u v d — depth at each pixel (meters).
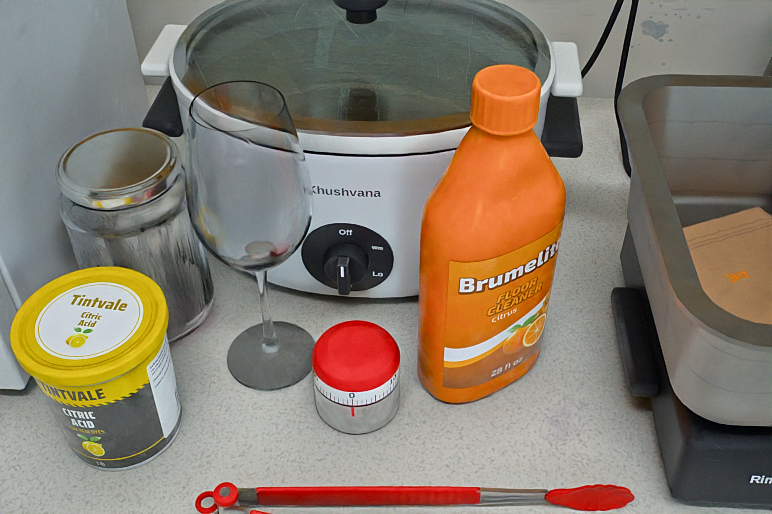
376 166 0.591
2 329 0.579
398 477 0.578
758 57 0.908
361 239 0.636
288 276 0.679
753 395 0.482
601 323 0.682
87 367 0.507
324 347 0.584
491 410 0.619
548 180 0.522
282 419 0.614
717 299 0.584
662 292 0.541
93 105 0.718
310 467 0.584
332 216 0.625
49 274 0.646
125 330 0.529
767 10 0.872
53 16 0.636
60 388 0.516
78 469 0.584
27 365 0.507
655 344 0.596
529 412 0.617
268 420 0.613
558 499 0.548
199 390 0.634
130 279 0.563
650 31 0.895
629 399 0.626
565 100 0.705
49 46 0.632
